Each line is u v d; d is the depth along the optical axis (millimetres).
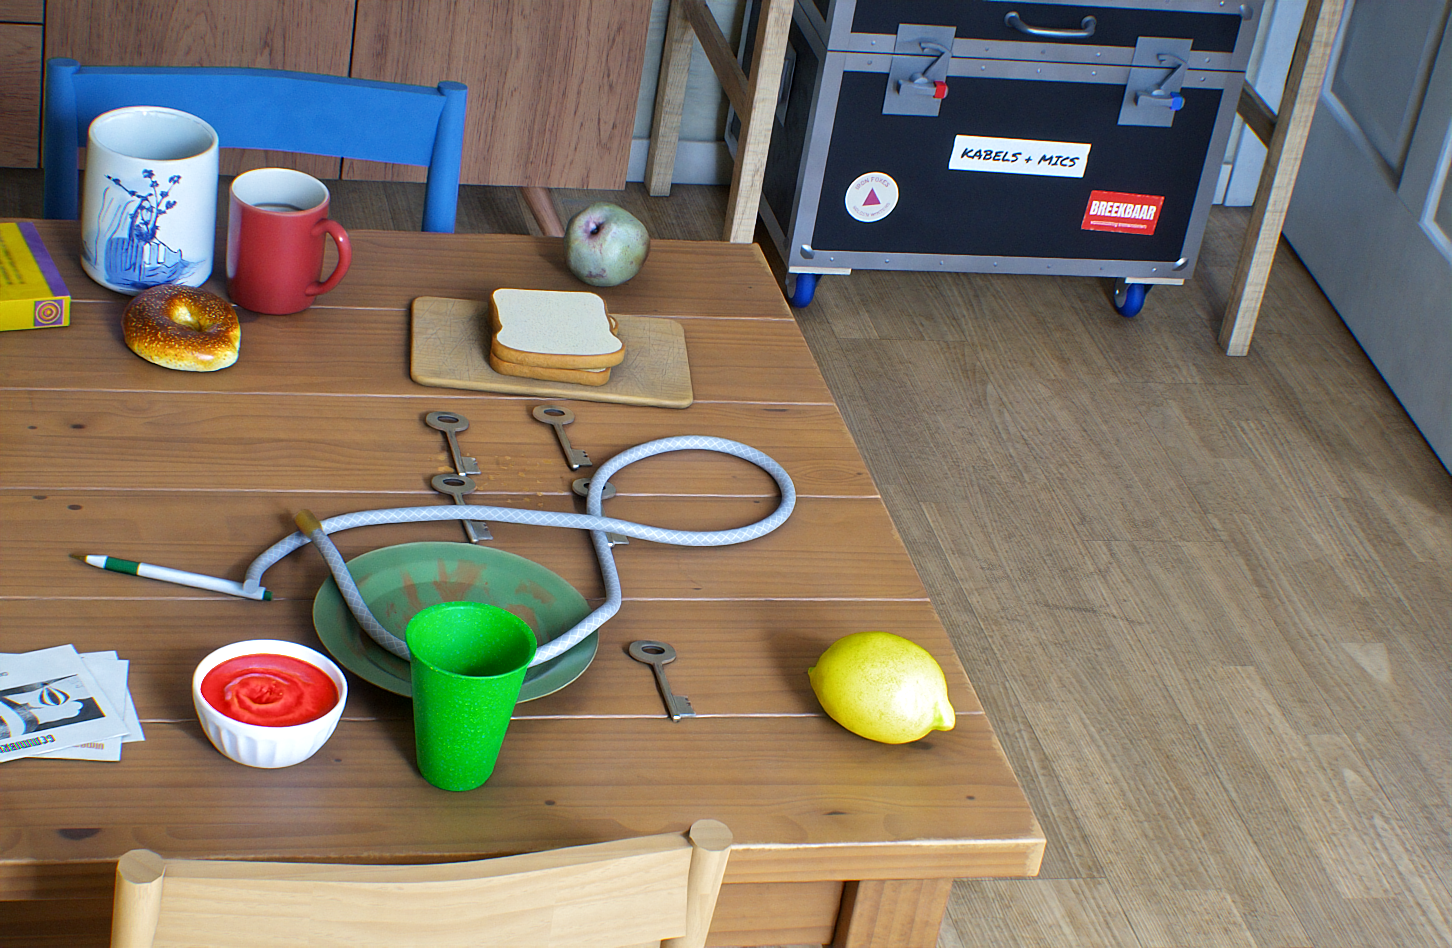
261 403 2315
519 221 4317
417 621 1913
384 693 2017
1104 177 4119
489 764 1934
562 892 1761
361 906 1720
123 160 2365
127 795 1884
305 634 2061
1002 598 3644
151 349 2330
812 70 3989
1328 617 3719
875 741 2053
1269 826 3324
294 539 2142
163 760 1919
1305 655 3636
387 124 2651
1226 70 4072
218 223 4174
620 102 3918
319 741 1928
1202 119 4102
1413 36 4237
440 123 2651
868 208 4065
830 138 3993
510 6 3811
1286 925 3176
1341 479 4025
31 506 2146
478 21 3813
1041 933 3103
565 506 2253
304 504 2202
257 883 1701
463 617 1937
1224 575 3768
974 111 4019
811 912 2063
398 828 1896
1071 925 3122
